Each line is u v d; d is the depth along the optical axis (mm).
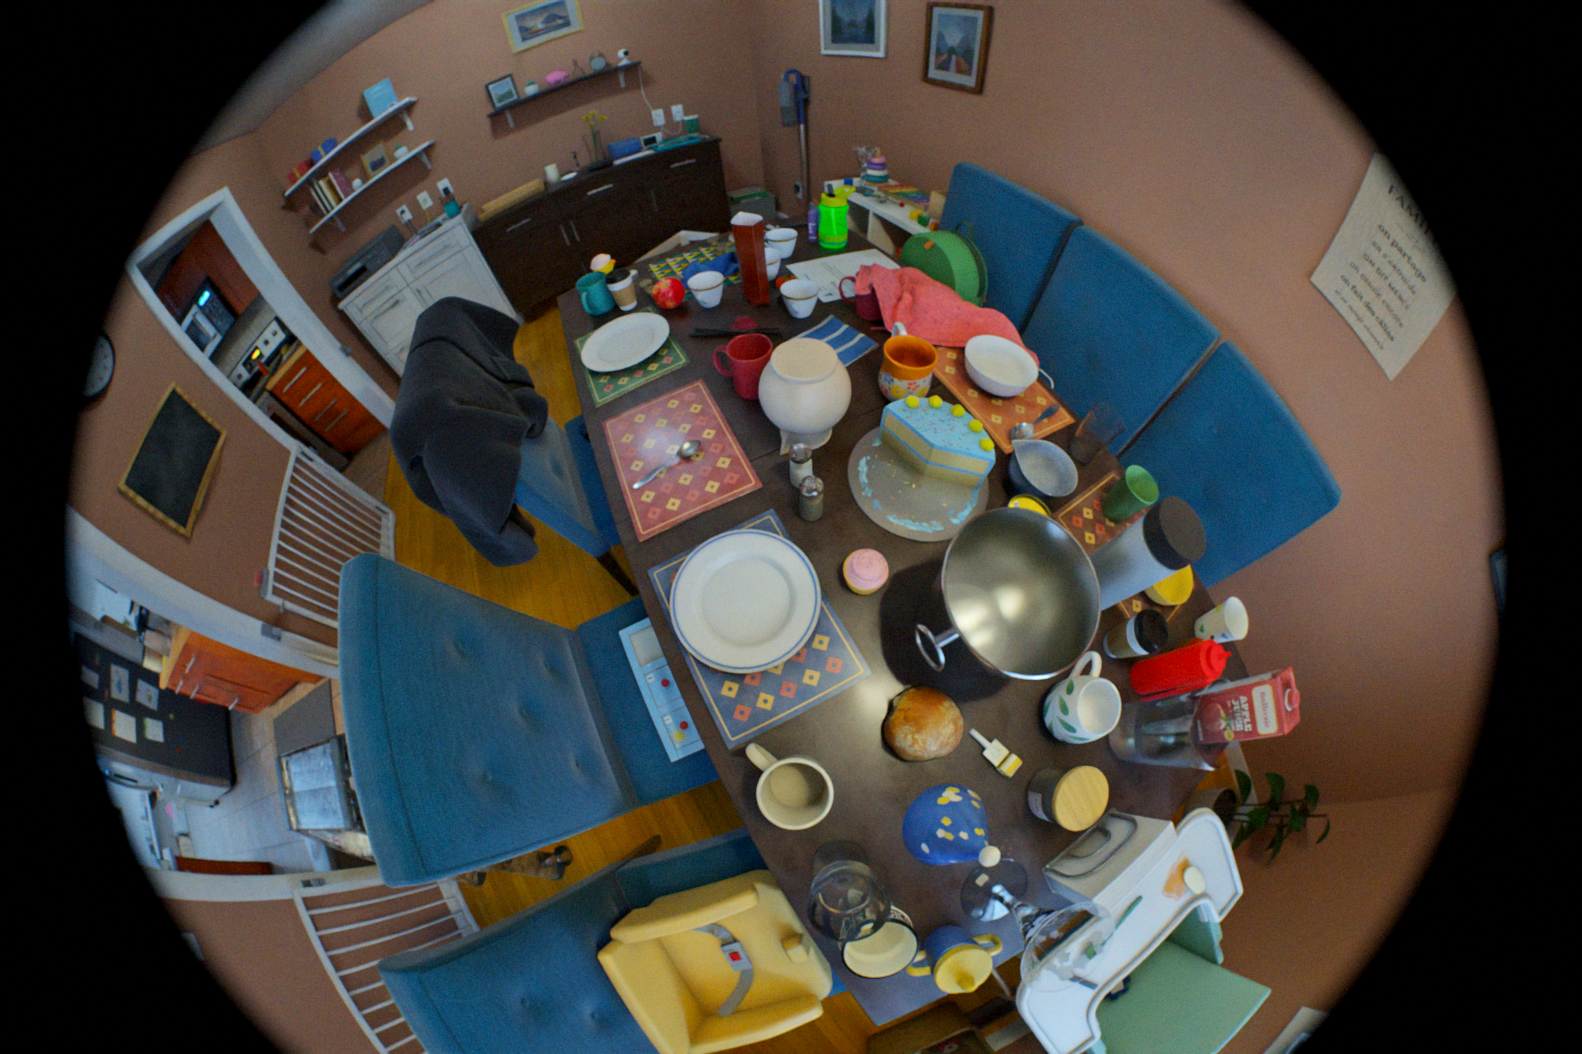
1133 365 713
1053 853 409
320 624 936
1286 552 640
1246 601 825
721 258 941
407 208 1255
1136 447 824
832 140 1514
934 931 379
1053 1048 226
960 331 760
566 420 1765
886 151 1303
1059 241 740
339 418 1563
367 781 263
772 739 511
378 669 337
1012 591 518
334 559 1049
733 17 1077
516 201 1490
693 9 955
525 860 858
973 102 797
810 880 429
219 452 497
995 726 496
